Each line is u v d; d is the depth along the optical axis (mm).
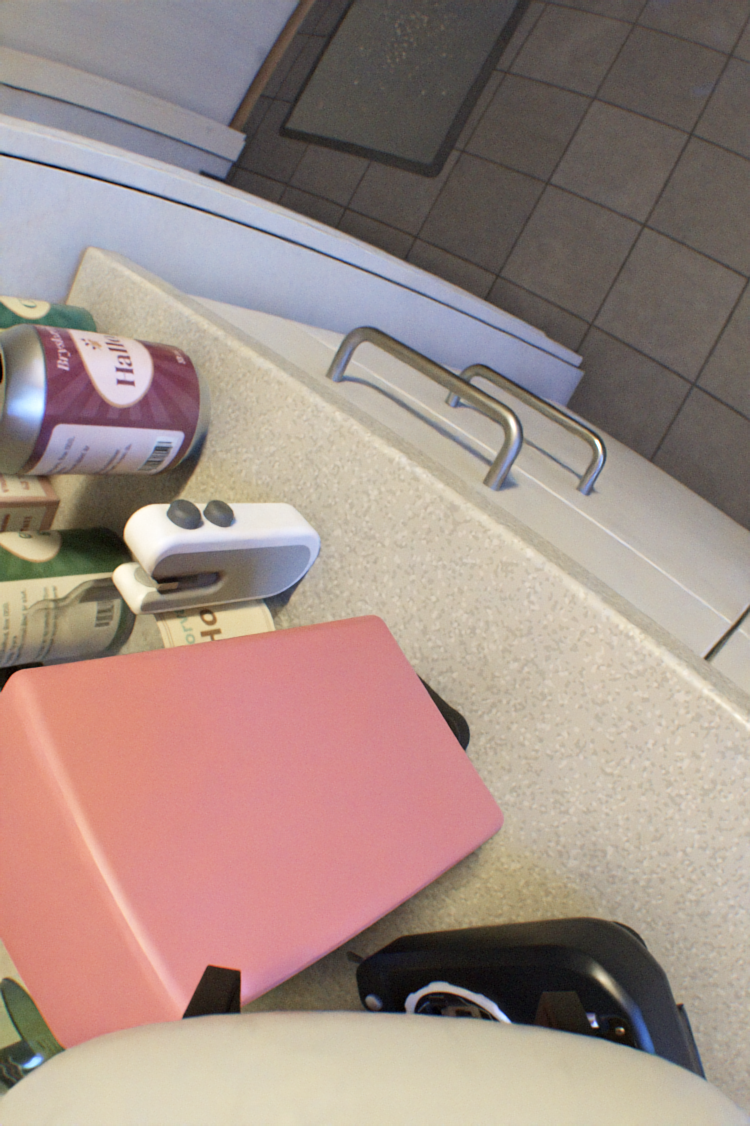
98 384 285
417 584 288
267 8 1391
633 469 814
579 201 1119
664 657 234
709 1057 219
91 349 287
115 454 308
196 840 132
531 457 537
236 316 499
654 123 1020
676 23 957
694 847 227
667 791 233
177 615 275
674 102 993
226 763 150
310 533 298
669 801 233
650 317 1073
